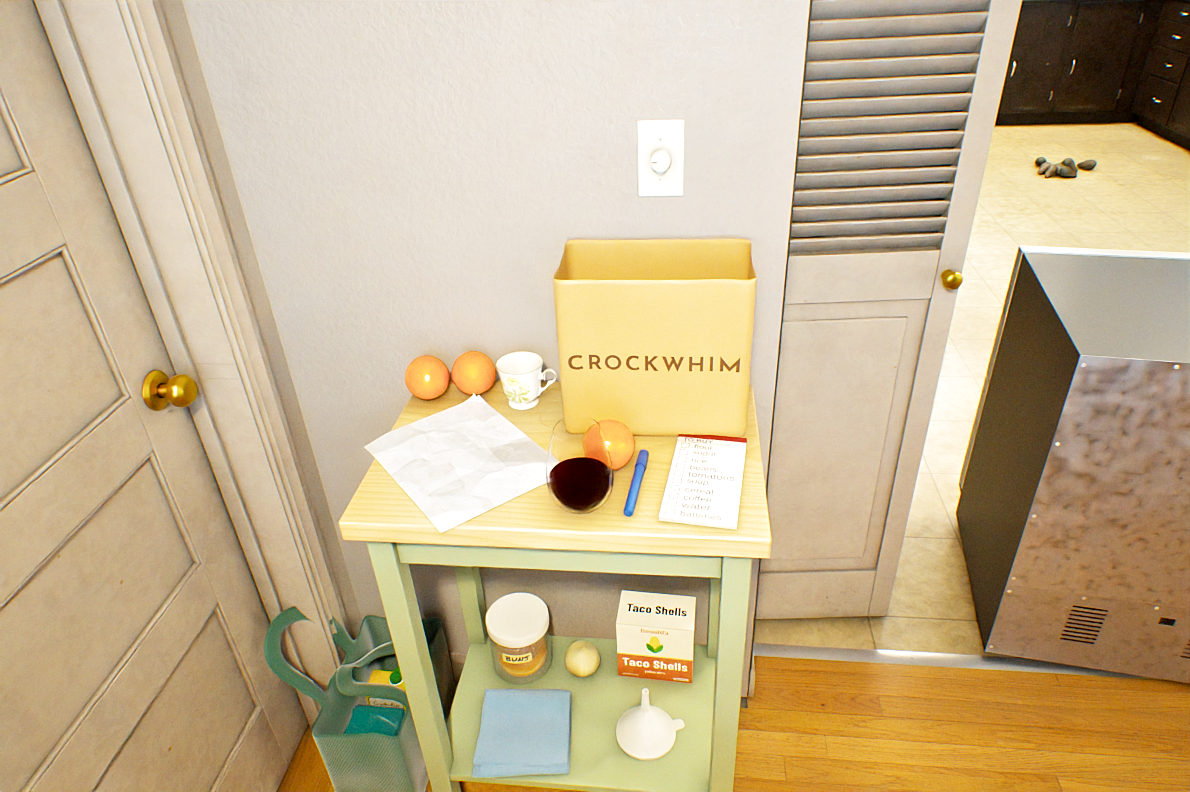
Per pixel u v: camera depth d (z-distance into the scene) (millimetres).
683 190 1198
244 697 1551
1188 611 1664
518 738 1497
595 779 1432
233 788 1502
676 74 1114
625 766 1450
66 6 1017
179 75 1113
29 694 1037
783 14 1061
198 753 1406
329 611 1627
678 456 1177
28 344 1025
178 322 1258
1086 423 1504
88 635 1139
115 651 1194
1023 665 1849
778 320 1302
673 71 1112
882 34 1286
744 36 1081
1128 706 1746
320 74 1171
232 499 1442
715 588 1542
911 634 1945
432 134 1199
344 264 1335
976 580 1993
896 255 1469
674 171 1182
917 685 1820
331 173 1251
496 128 1183
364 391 1473
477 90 1157
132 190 1146
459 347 1397
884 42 1277
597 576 1660
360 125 1205
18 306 1009
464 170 1224
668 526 1056
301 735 1769
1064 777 1615
